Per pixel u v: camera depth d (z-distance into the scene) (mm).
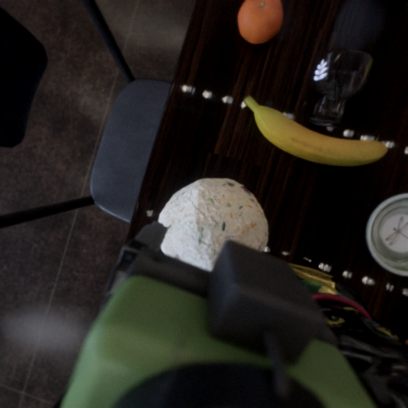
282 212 296
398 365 144
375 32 288
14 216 441
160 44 1224
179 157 304
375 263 290
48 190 1264
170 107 304
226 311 68
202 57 301
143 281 82
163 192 305
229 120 300
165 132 305
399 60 287
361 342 150
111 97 1241
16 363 1280
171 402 51
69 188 1257
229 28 299
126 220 591
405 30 286
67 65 1255
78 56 1251
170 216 224
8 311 1282
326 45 292
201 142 302
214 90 300
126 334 61
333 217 292
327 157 265
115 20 1238
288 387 54
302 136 264
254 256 90
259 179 298
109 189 595
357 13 290
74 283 1259
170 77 1222
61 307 1264
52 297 1266
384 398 134
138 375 60
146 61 1229
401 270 268
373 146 264
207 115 301
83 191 1253
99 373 59
